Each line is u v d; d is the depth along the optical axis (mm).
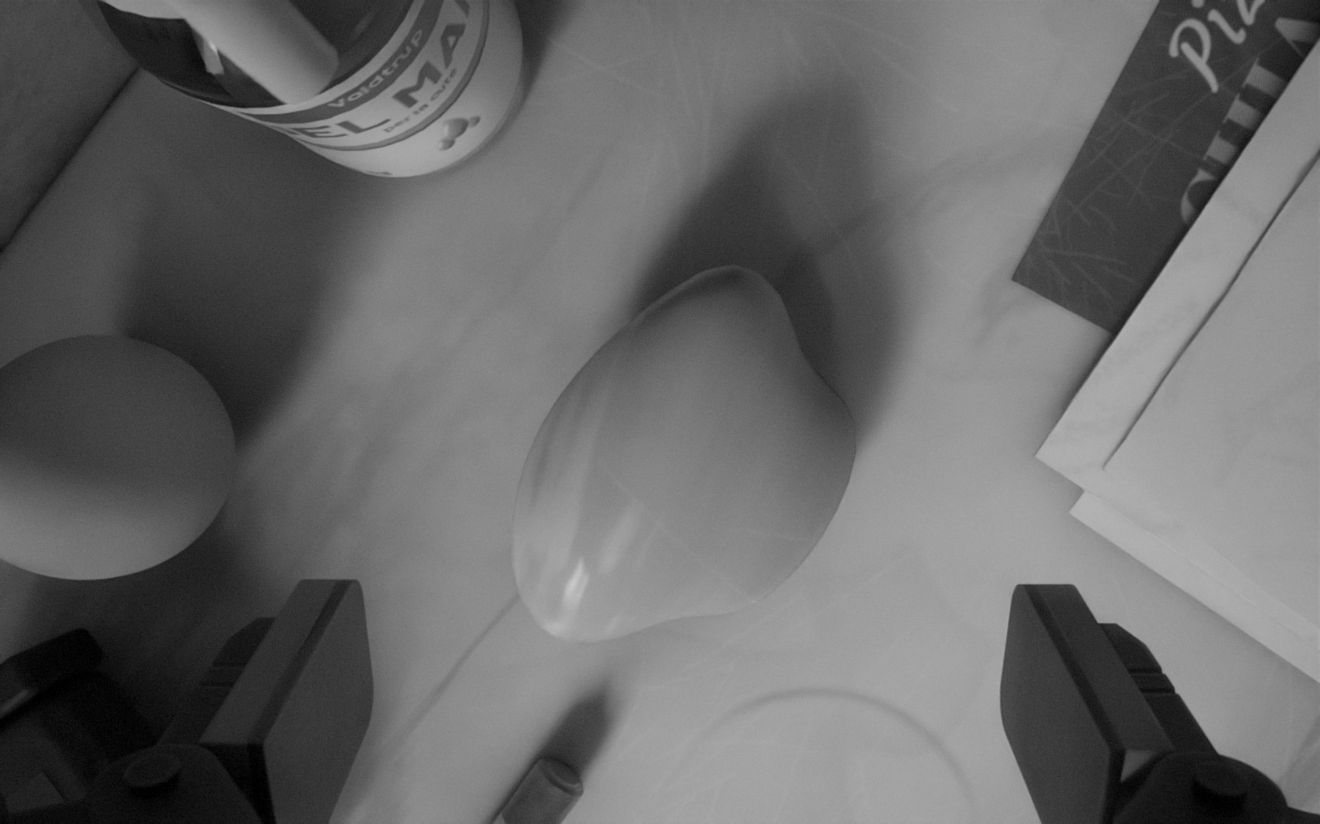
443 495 220
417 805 225
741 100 212
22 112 208
